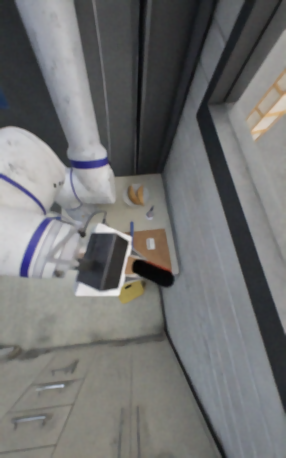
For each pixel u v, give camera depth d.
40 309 1.249
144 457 0.433
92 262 0.104
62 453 0.461
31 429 0.542
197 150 0.405
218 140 0.307
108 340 1.192
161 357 0.869
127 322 1.230
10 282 1.306
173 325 0.928
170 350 0.927
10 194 0.120
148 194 0.708
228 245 0.316
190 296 0.575
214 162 0.328
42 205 0.159
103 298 1.278
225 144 0.301
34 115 0.470
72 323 1.223
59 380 0.771
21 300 1.266
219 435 0.458
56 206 1.156
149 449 0.450
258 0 0.201
